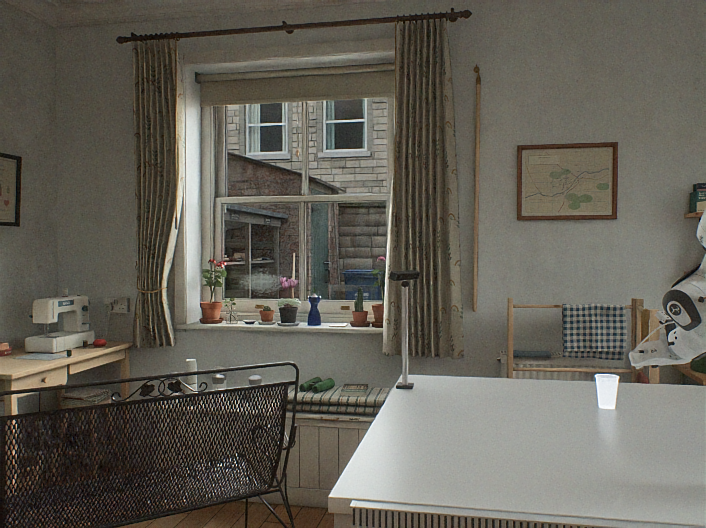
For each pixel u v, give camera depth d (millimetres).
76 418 1906
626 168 3158
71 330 3514
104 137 3730
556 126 3221
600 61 3175
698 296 1623
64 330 3523
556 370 2992
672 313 1656
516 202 3266
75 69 3762
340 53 3424
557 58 3215
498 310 3292
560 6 3209
